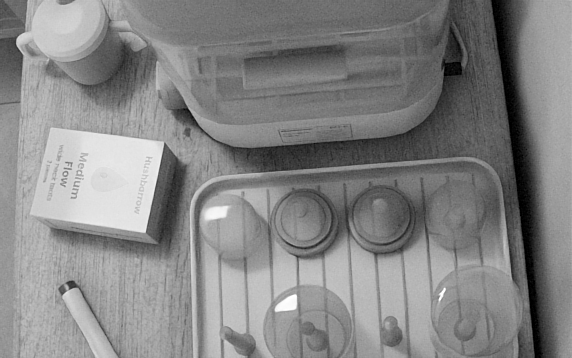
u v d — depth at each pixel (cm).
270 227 78.6
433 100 76.5
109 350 76.7
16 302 80.5
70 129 84.8
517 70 80.5
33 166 84.1
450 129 80.4
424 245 76.6
